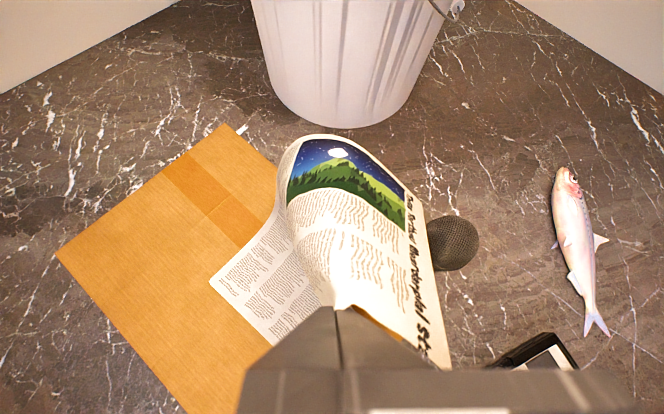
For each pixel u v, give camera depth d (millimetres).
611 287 446
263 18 387
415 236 243
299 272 419
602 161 525
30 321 388
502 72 585
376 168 295
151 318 393
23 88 512
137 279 409
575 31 620
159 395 367
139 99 517
